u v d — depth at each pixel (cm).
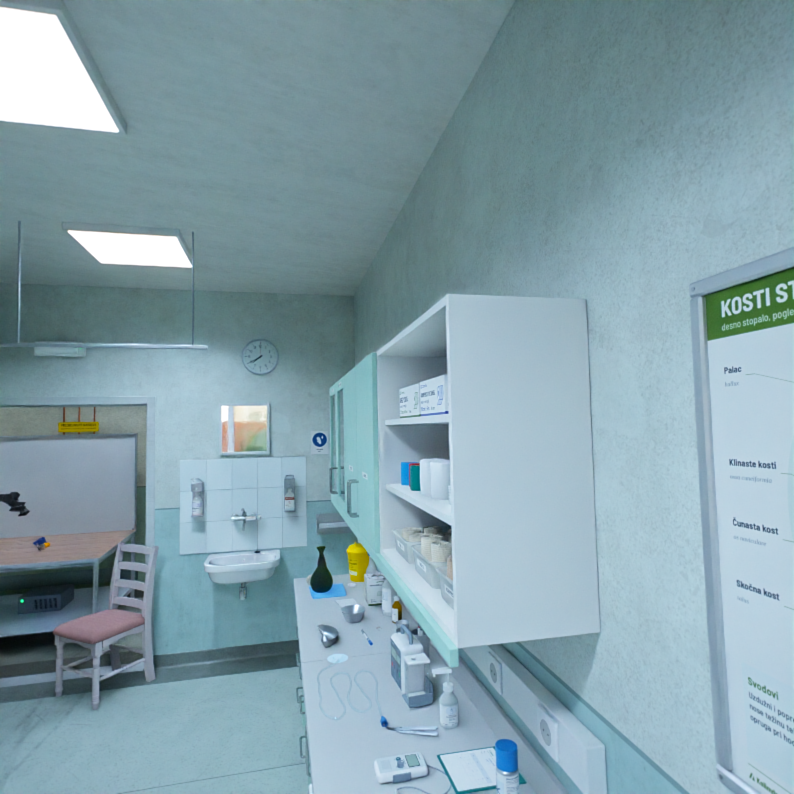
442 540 147.3
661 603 91.5
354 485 228.5
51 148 215.8
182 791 270.6
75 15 148.2
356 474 222.2
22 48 154.5
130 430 595.4
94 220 288.5
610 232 104.5
